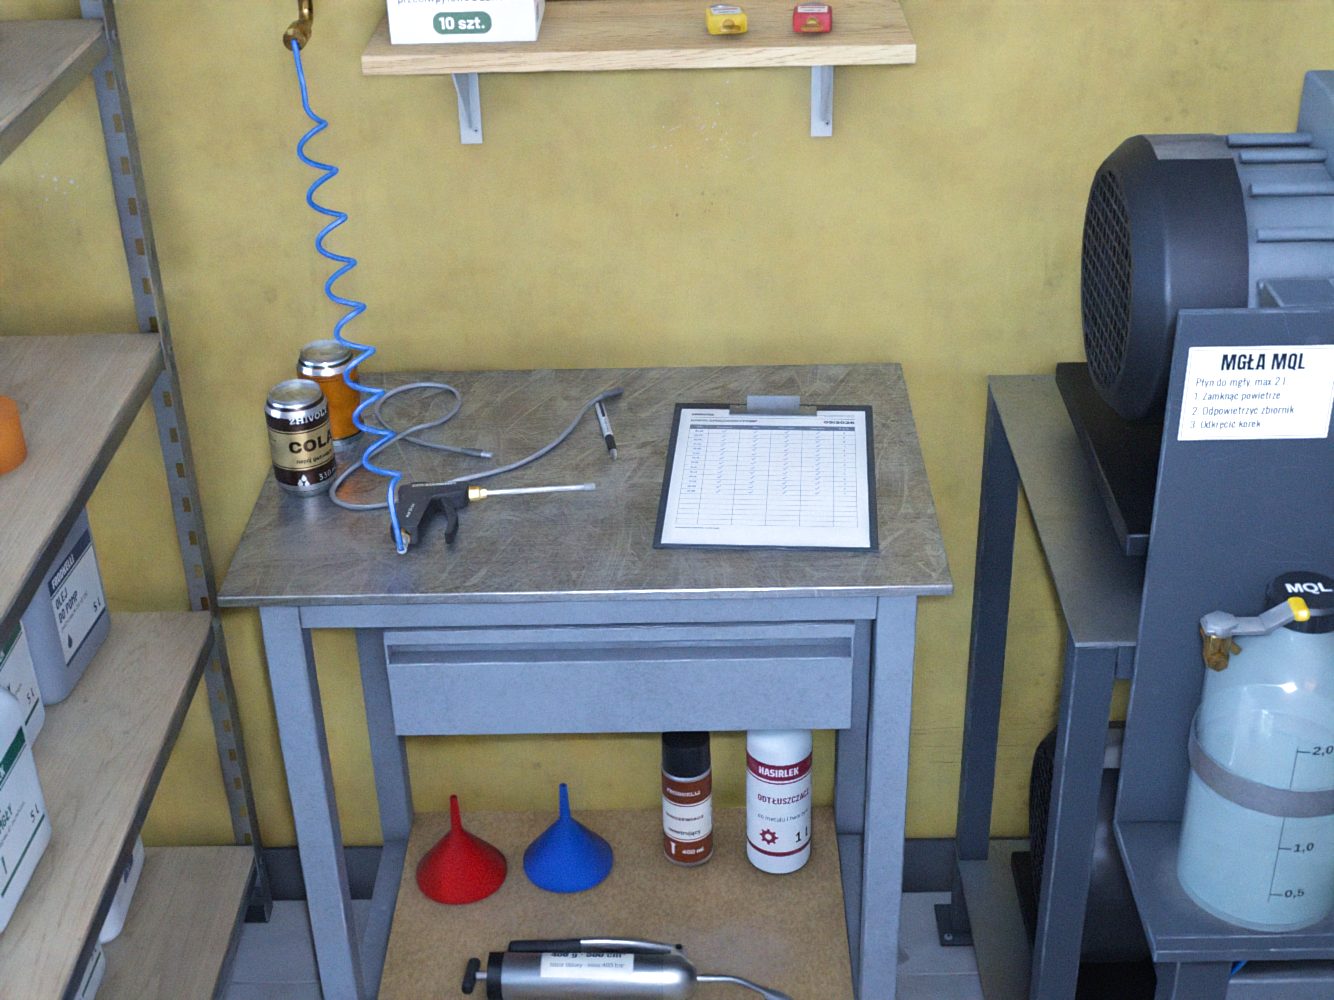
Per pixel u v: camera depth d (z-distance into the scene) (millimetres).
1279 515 1366
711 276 2152
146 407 2243
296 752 1895
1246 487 1354
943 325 2182
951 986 2460
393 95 2043
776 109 2049
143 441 2267
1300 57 2015
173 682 2226
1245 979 2098
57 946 1829
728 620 1812
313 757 1899
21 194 2103
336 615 1811
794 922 2291
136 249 2116
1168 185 1663
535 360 2208
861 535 1830
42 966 1804
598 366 2212
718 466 1962
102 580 2371
